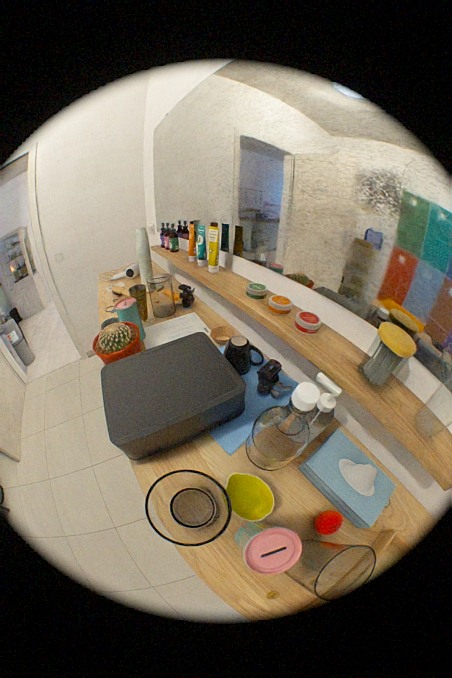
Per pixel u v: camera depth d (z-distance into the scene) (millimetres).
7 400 820
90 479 785
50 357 1593
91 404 1234
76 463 842
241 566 160
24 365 1445
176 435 325
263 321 398
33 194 541
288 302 396
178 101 333
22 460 669
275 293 481
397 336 196
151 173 876
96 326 1535
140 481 291
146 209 1198
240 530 207
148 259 917
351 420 379
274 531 145
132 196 1083
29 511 373
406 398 214
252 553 120
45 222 763
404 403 208
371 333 286
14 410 876
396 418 191
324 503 247
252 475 294
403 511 154
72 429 1034
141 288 652
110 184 916
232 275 572
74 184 736
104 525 567
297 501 262
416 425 171
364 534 157
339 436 320
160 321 723
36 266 2184
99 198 939
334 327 361
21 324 2160
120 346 456
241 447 366
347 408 384
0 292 1713
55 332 1959
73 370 1486
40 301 2344
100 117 420
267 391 448
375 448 317
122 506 703
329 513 205
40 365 1482
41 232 784
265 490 276
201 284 838
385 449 289
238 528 228
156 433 288
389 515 167
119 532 560
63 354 1645
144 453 311
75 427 1053
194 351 438
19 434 807
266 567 100
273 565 101
